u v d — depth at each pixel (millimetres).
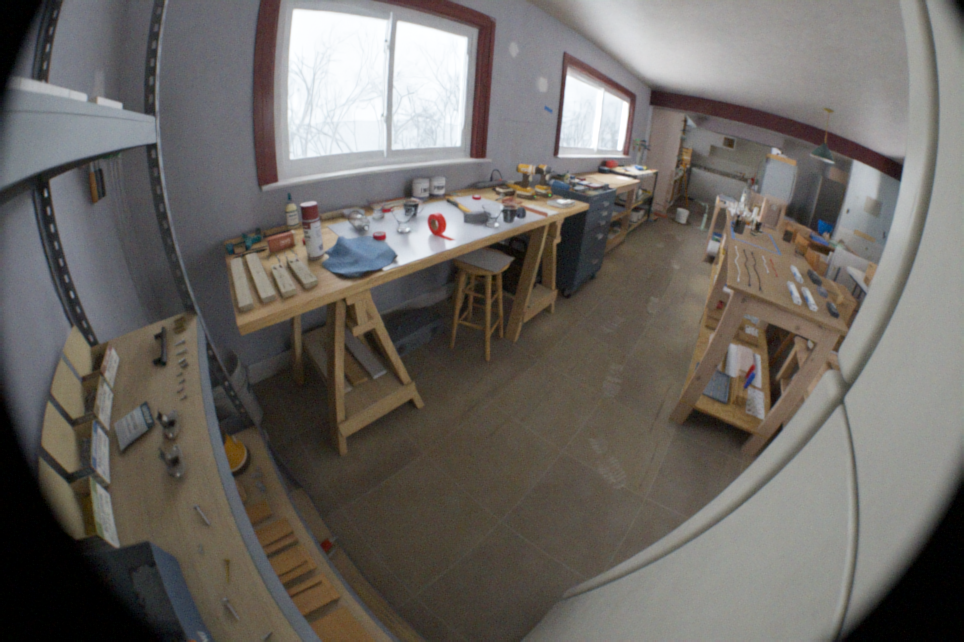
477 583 658
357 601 308
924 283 60
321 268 934
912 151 77
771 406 1328
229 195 1040
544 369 1754
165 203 371
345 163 1516
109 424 155
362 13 1280
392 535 793
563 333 2093
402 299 2071
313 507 757
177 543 97
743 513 175
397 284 1999
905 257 89
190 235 926
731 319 1083
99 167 354
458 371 1690
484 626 497
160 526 98
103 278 380
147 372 287
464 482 1062
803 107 2569
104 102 121
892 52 488
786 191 3880
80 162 183
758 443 1022
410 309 2140
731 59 2174
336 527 764
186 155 824
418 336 1810
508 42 2039
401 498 951
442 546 785
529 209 1746
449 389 1556
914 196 78
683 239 4328
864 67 876
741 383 1282
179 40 603
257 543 177
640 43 2586
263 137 1077
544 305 2105
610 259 3375
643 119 5081
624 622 185
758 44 1589
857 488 57
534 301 2006
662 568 243
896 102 869
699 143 7626
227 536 147
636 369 1761
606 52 3210
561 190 2255
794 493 120
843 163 4842
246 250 983
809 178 5756
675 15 1694
